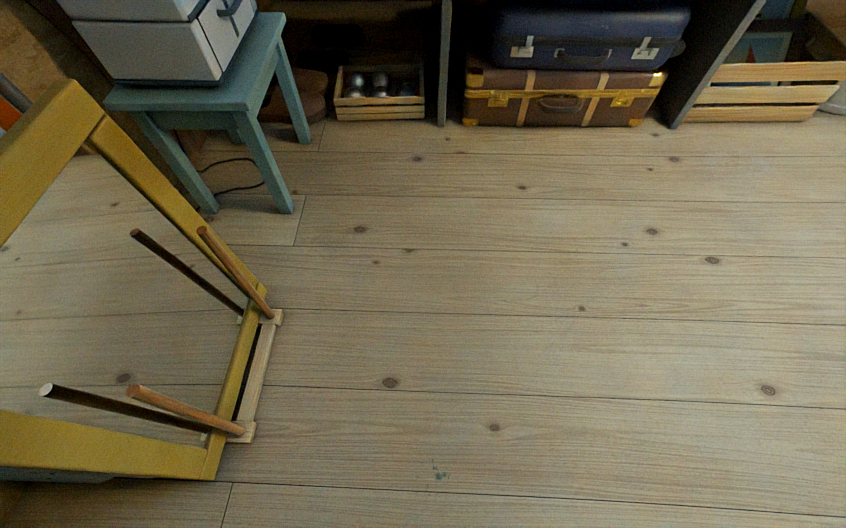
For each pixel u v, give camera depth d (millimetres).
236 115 822
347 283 978
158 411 603
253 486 738
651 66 1100
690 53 1174
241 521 708
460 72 1366
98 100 883
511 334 894
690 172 1160
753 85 1269
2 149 408
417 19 1698
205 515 715
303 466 754
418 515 707
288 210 1090
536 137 1260
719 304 923
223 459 764
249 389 821
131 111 821
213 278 747
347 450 768
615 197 1113
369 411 808
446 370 852
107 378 518
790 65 1110
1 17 692
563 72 1138
